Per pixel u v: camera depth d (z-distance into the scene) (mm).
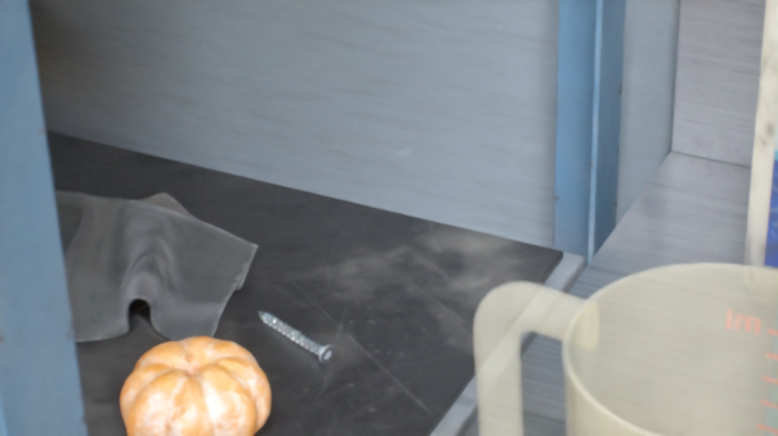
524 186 959
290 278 871
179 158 1057
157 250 840
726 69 856
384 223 911
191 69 1021
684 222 836
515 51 922
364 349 821
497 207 974
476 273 871
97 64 1050
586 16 861
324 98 990
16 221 451
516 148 950
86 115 1073
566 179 910
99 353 824
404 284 865
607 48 841
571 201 915
